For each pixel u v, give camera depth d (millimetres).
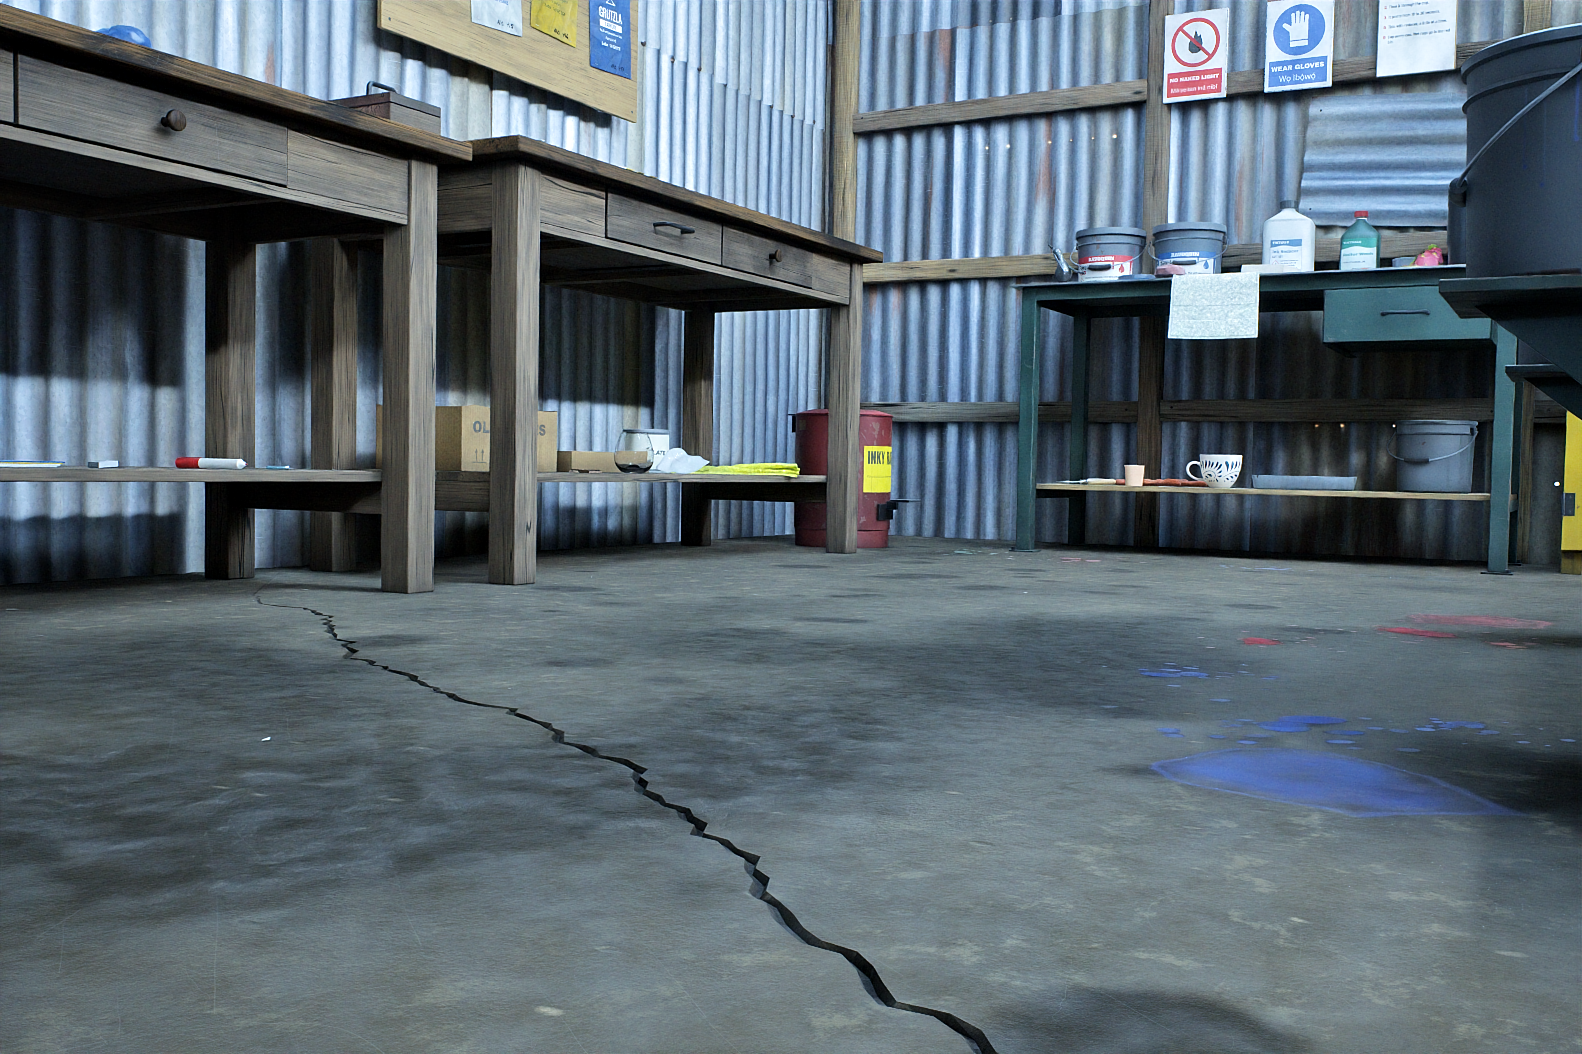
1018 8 5030
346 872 850
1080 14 4918
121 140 2074
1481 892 855
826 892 829
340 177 2440
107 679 1557
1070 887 849
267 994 655
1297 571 3722
